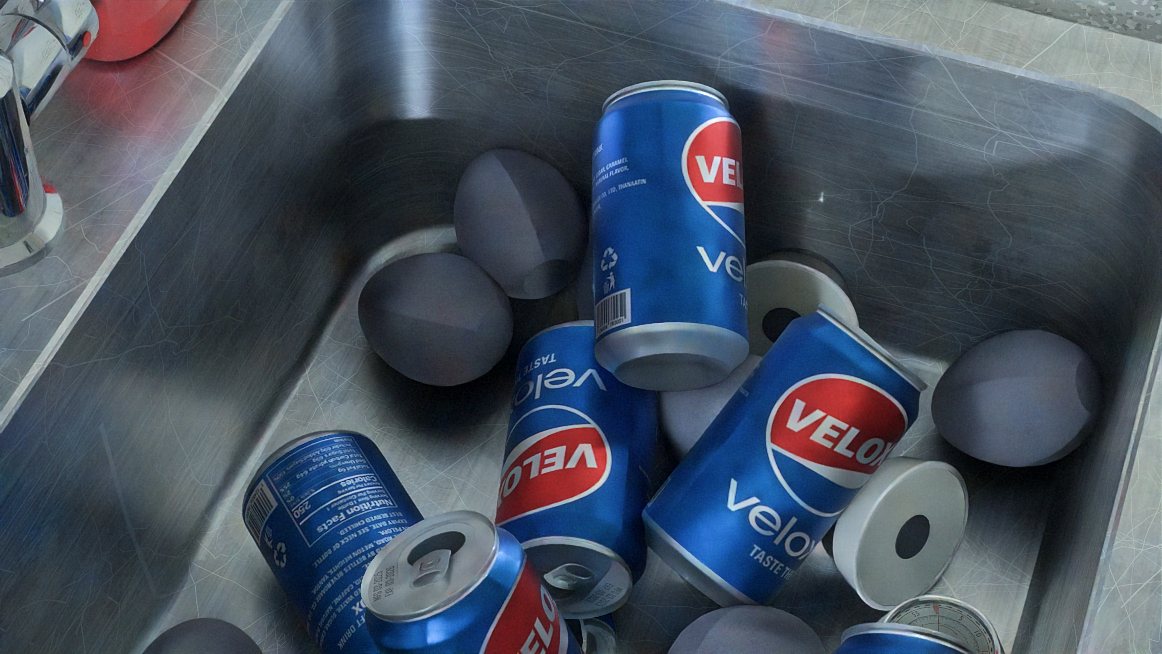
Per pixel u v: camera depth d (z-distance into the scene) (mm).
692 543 871
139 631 912
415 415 993
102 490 854
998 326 990
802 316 899
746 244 1009
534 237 970
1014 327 987
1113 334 937
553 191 980
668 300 888
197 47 896
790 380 873
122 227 830
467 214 984
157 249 852
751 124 960
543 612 805
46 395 795
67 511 830
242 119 898
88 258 820
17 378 782
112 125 866
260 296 955
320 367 1011
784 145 962
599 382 928
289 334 995
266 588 932
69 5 817
